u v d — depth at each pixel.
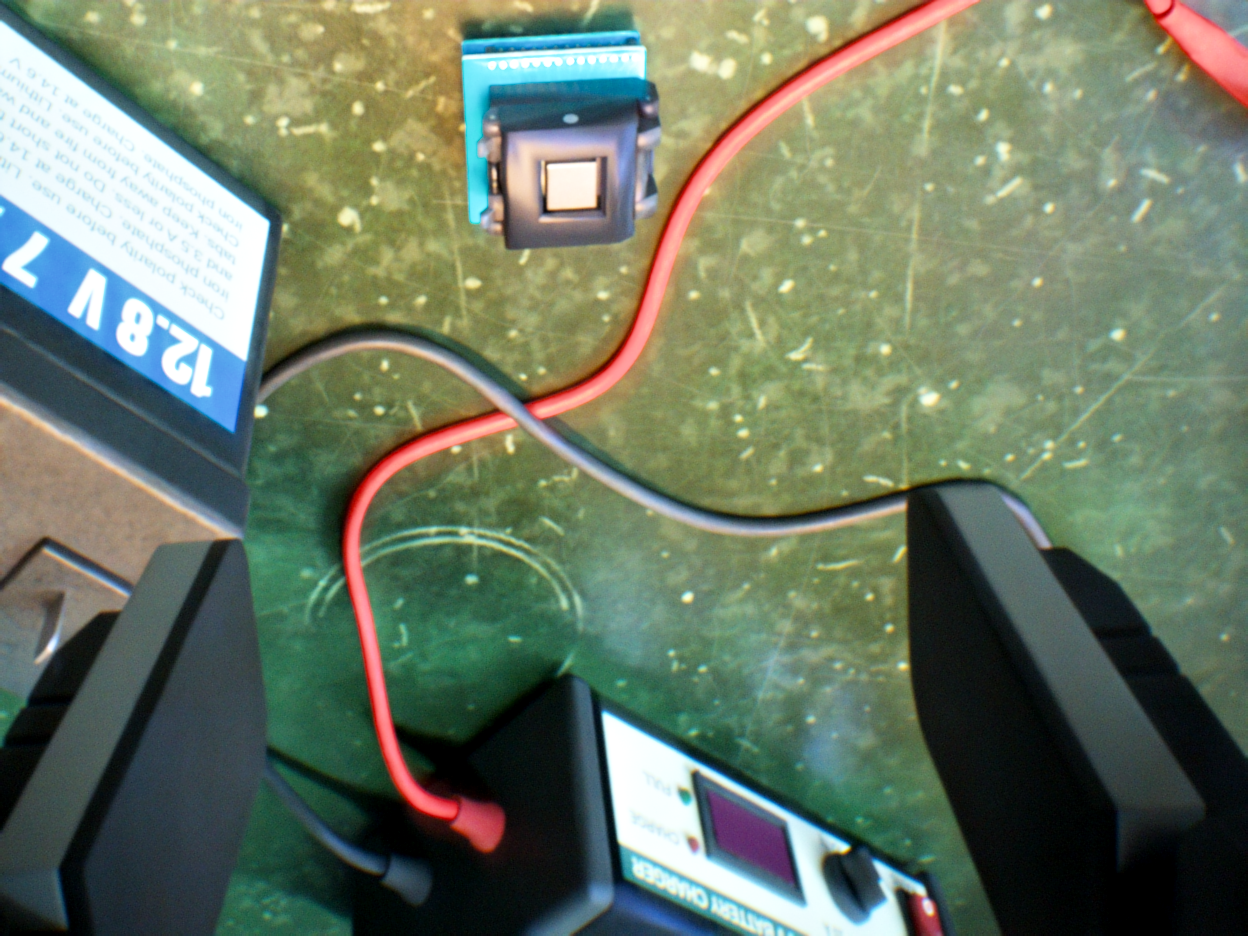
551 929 0.344
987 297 0.332
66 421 0.208
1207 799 0.074
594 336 0.329
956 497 0.100
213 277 0.264
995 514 0.098
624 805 0.370
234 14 0.275
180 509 0.218
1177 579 0.397
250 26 0.277
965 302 0.332
